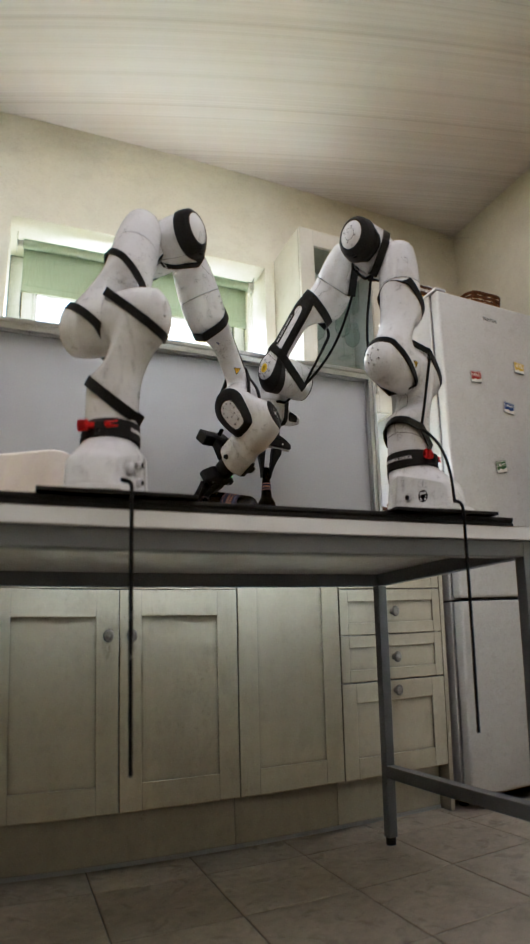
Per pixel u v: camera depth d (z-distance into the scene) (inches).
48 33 89.71
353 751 86.38
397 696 90.96
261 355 82.80
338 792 87.07
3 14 85.81
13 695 69.45
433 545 54.85
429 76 101.38
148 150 114.20
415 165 121.95
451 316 105.10
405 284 62.32
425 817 89.38
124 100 103.29
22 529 41.10
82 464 44.04
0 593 70.46
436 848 75.63
